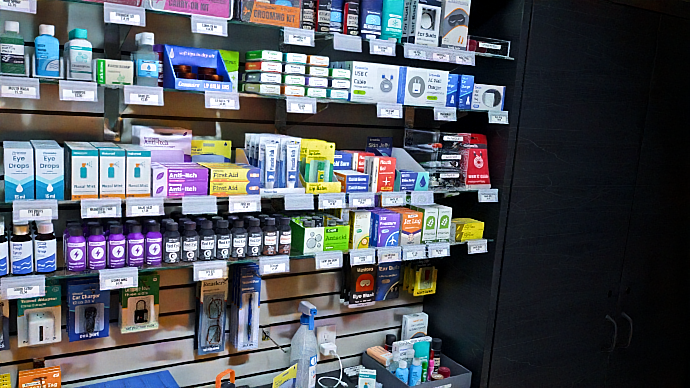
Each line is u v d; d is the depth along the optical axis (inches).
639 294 85.87
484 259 70.67
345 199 66.91
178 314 63.60
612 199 78.62
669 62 79.61
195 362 66.08
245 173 52.66
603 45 72.25
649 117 79.53
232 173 52.04
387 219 61.59
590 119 73.47
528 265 72.46
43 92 53.29
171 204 61.53
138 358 62.15
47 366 57.66
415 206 65.41
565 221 74.53
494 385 73.23
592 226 77.48
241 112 63.08
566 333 78.74
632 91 76.70
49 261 45.81
